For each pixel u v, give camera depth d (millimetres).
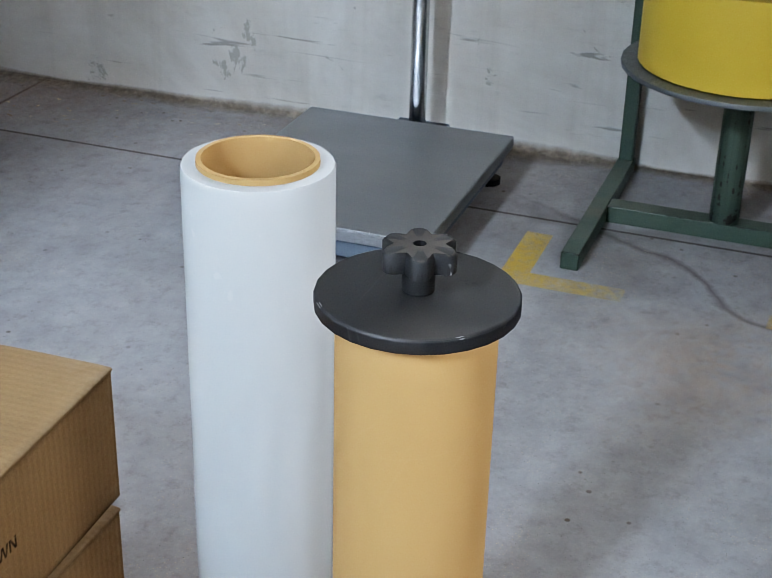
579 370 1973
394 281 707
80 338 2020
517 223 2417
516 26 2622
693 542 1625
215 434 983
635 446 1803
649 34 2192
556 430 1832
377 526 719
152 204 2453
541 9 2592
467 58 2682
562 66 2624
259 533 1010
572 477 1737
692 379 1958
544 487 1716
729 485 1730
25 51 3026
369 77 2770
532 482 1725
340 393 706
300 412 975
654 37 2176
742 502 1698
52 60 3012
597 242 2356
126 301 2126
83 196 2477
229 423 972
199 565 1065
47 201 2453
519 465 1758
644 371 1974
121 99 2934
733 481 1738
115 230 2353
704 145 2594
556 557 1594
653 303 2161
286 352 947
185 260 949
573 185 2575
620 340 2053
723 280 2238
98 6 2916
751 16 2049
